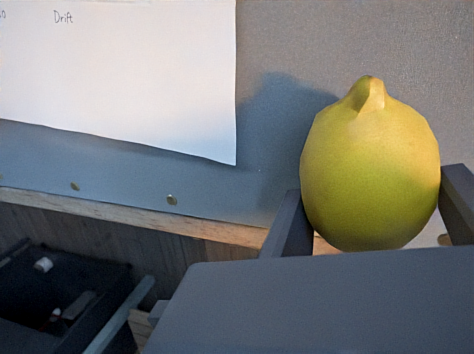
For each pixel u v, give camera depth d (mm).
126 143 180
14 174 233
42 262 1960
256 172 159
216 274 74
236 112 146
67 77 170
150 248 1720
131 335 1891
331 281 60
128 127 172
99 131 181
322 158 98
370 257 62
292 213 112
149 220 207
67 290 2125
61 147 201
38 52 168
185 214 191
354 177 91
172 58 143
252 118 145
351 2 110
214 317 62
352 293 56
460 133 118
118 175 195
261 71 133
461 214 85
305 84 129
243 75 137
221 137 150
